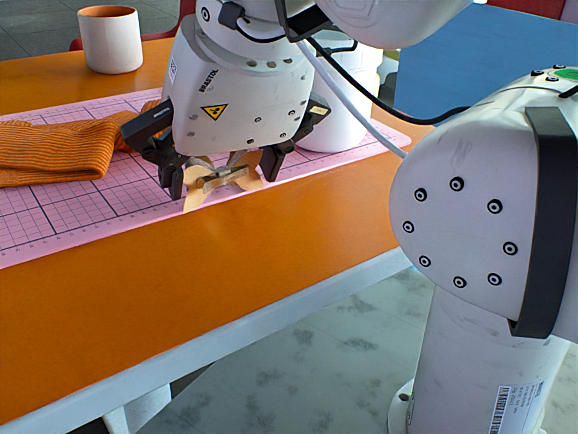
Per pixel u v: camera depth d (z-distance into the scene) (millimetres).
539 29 953
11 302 371
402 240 272
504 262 233
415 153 257
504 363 351
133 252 423
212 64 333
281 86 369
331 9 235
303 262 418
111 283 391
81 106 663
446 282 265
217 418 473
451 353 372
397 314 591
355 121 547
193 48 334
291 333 563
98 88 729
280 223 463
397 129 640
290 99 387
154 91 714
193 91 349
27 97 694
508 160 223
